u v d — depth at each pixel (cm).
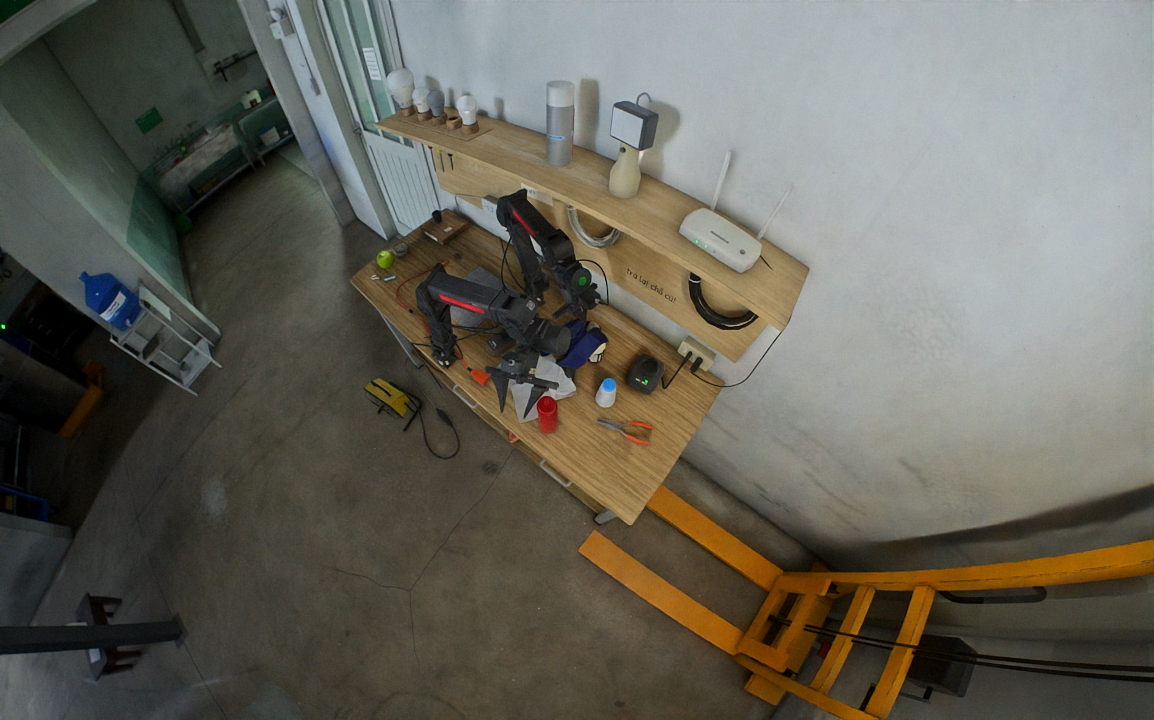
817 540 145.5
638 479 99.4
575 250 115.4
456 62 79.7
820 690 74.9
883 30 24.9
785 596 140.6
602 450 103.0
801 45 35.1
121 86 123.8
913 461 74.7
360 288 127.8
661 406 110.3
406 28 76.0
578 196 71.0
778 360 92.0
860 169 44.0
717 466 163.5
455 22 67.1
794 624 107.1
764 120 49.9
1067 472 33.9
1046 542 43.4
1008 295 34.4
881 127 36.2
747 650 120.0
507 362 65.2
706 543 154.6
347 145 171.4
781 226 64.2
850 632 84.1
